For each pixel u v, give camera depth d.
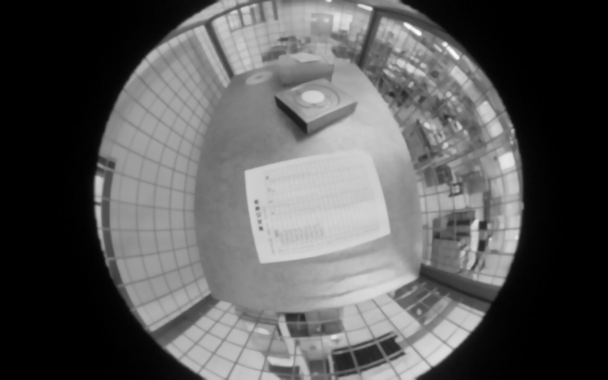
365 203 0.247
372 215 0.243
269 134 0.272
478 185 1.381
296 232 0.237
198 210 0.241
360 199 0.248
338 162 0.261
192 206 0.305
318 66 0.239
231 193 0.249
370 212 0.244
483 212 1.675
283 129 0.275
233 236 0.233
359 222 0.241
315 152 0.264
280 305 0.207
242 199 0.247
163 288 0.086
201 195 0.247
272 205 0.245
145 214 0.109
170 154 0.199
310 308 0.207
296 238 0.235
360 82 0.320
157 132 0.127
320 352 1.162
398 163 0.264
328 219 0.242
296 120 0.258
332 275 0.223
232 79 0.334
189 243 0.257
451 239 1.153
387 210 0.245
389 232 0.237
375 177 0.257
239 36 0.253
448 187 1.820
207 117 0.349
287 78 0.278
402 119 2.073
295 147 0.266
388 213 0.244
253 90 0.307
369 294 0.211
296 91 0.254
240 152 0.265
